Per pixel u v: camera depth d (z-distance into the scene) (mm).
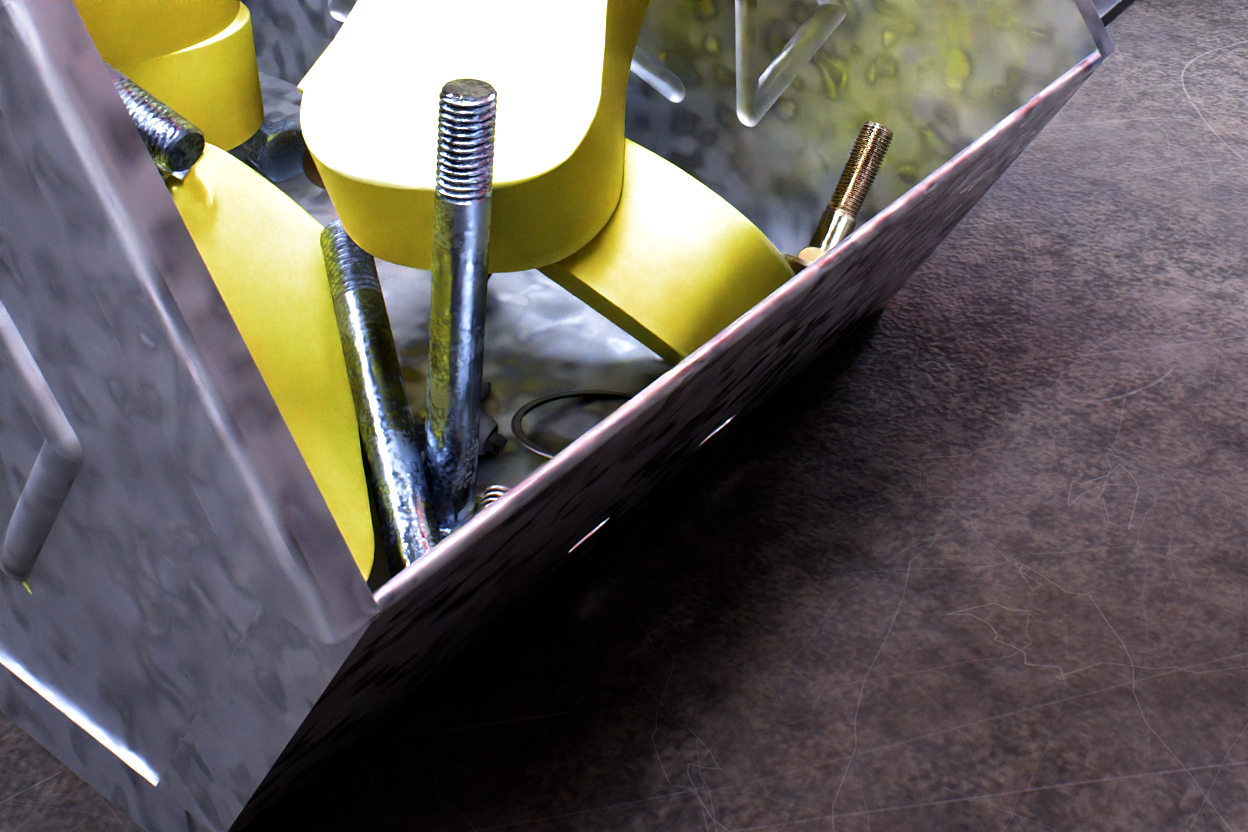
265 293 492
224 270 482
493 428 514
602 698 428
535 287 606
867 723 418
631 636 447
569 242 480
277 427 294
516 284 608
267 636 322
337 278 510
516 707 425
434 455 463
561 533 400
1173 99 737
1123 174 675
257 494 289
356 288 505
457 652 429
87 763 402
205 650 343
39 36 288
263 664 327
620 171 496
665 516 491
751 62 595
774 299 383
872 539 480
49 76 287
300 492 293
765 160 602
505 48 481
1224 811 391
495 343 574
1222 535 478
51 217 324
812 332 477
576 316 588
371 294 504
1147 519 485
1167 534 479
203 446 293
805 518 489
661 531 485
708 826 391
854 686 429
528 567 403
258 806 370
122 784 393
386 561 475
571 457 332
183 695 357
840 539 480
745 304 510
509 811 396
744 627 449
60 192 296
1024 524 484
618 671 436
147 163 294
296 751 349
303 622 291
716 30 596
